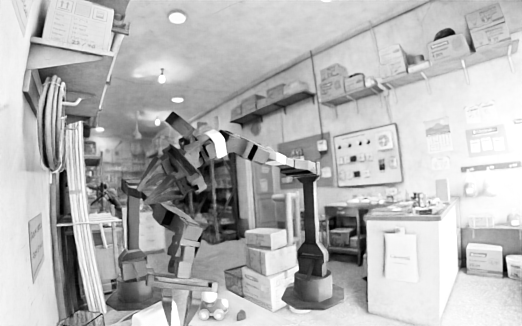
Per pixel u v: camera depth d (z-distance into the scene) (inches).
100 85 34.78
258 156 21.57
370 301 69.87
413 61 109.22
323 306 25.24
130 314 40.77
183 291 98.88
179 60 161.90
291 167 27.18
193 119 303.77
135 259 30.88
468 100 90.49
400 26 112.96
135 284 27.76
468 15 80.09
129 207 28.66
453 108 95.69
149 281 16.54
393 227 66.31
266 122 197.42
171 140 295.16
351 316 69.25
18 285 18.60
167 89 209.13
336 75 134.10
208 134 19.46
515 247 75.36
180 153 18.34
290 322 23.10
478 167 87.21
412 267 59.49
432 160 103.61
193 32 131.48
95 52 26.00
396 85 114.64
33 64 21.66
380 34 122.25
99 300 47.79
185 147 17.76
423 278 58.14
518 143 76.02
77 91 35.37
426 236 58.63
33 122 27.46
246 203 216.00
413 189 110.67
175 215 20.40
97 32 27.13
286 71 180.51
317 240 29.57
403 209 69.34
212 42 144.48
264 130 199.14
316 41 149.73
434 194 102.49
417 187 109.11
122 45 132.65
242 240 207.91
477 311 57.12
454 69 93.45
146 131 346.26
